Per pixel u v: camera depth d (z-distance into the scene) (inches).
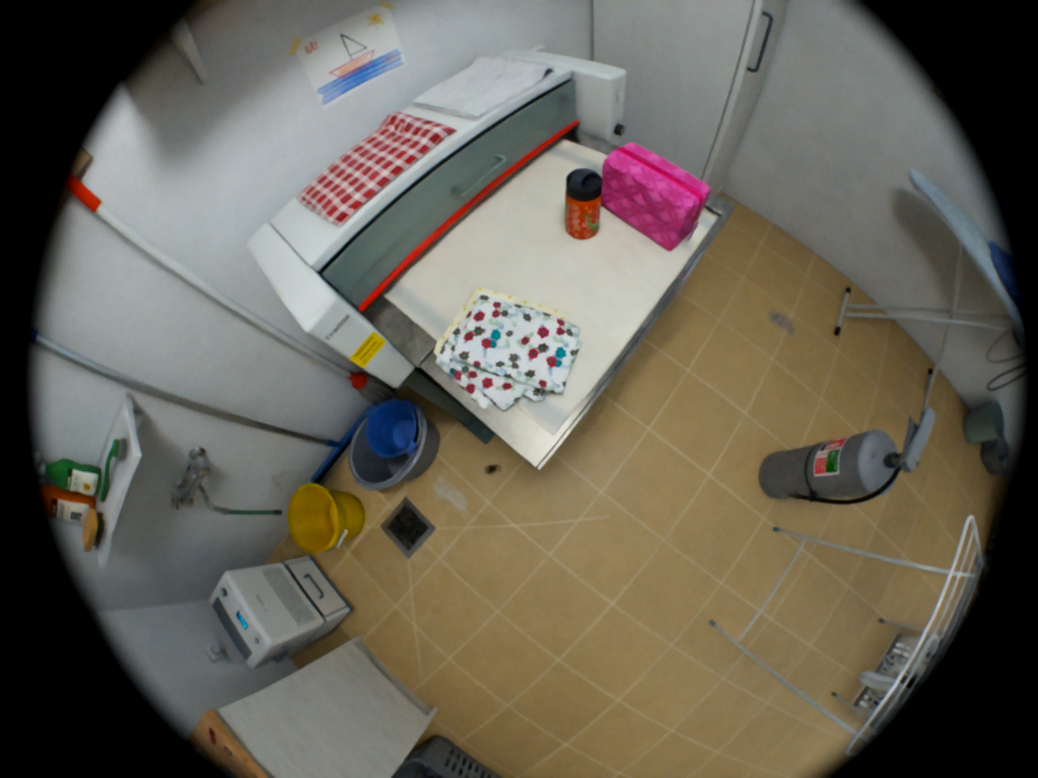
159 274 17.31
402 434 50.72
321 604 41.91
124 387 17.80
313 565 48.74
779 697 32.44
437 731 38.23
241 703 17.92
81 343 12.24
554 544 48.40
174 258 17.93
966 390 39.02
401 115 23.45
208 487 32.37
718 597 41.83
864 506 41.32
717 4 21.10
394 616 46.60
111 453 14.34
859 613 34.43
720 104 33.61
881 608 33.21
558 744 35.88
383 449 46.56
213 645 31.23
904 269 41.75
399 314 26.20
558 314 23.57
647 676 38.95
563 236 26.71
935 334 42.18
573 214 23.74
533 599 45.80
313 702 25.84
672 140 44.44
